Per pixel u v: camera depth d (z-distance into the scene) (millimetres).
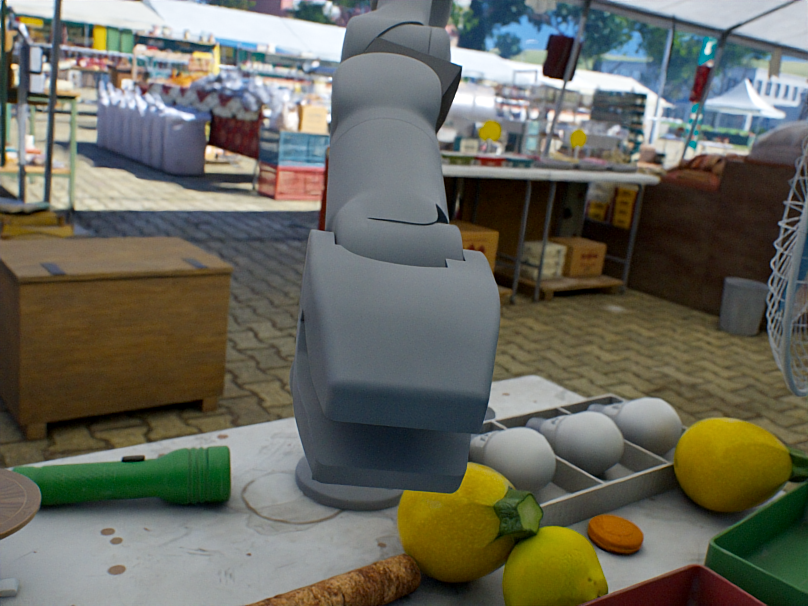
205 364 2579
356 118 450
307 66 10352
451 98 508
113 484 621
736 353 4085
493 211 5130
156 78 12095
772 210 4508
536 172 4292
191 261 2539
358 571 540
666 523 712
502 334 3920
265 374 3039
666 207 5042
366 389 296
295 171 7248
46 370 2275
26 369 2240
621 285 5344
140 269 2380
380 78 467
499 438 718
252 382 2939
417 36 527
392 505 682
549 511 665
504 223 5217
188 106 8384
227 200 6892
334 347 303
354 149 427
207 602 533
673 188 4996
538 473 694
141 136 8557
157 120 8096
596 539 660
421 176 410
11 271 2218
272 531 625
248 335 3446
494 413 873
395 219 374
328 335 306
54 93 4395
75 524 603
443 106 497
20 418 2265
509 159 4296
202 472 633
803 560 671
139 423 2499
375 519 661
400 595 552
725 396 3400
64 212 5557
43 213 3801
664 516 724
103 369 2376
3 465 2153
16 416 2299
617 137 8989
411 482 326
